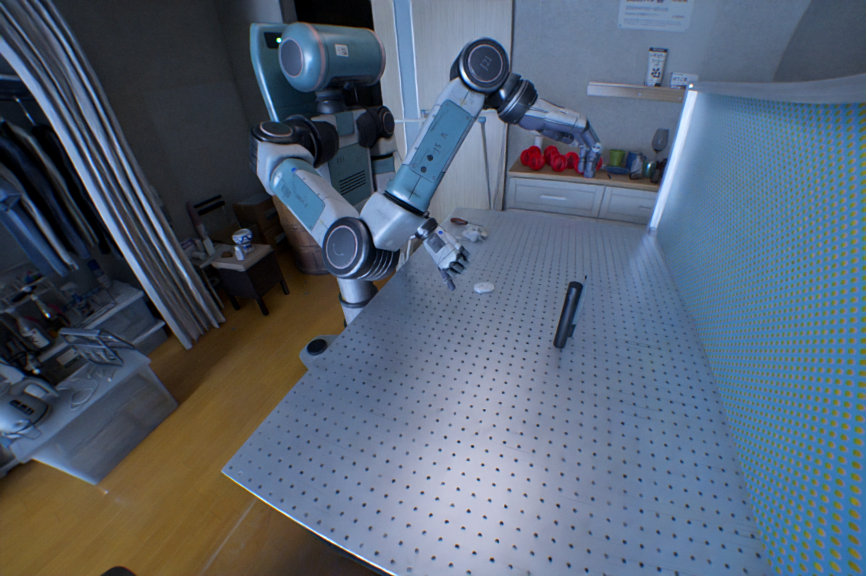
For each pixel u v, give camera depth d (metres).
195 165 2.223
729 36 1.129
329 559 0.911
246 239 1.853
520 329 0.720
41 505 0.980
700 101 0.773
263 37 0.561
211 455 1.219
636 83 1.434
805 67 0.955
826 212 0.324
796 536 0.277
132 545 0.893
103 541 0.893
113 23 1.450
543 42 1.495
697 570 0.309
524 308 0.787
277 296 2.214
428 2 1.533
